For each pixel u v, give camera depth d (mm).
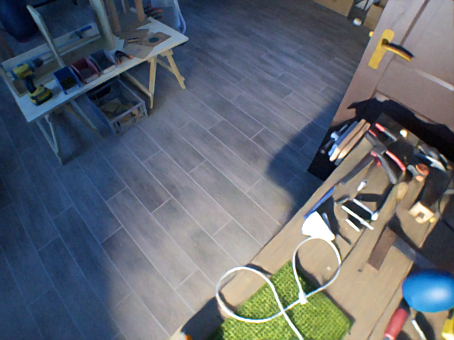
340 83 2356
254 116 2050
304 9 3252
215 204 1627
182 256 1442
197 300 1315
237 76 2320
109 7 1603
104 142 1858
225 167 1779
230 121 2009
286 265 657
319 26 2991
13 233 1442
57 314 1219
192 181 1710
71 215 1535
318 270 653
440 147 1052
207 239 1503
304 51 2625
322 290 625
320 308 597
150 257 1428
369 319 583
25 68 1172
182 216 1574
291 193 1689
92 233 1483
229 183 1713
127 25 1827
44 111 1312
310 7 3310
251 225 1561
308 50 2643
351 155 866
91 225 1509
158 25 1831
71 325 1197
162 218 1561
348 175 811
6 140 1842
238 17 2987
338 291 623
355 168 837
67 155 1783
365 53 1001
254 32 2790
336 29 2986
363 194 784
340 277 643
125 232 1500
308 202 763
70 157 1774
